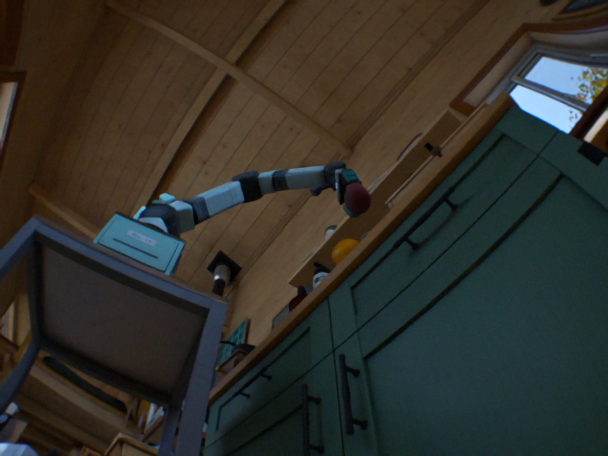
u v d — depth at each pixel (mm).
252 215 3143
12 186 2235
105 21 2057
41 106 2027
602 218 318
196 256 3415
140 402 3314
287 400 674
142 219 947
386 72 2503
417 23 2304
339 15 2400
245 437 722
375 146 2348
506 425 306
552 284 351
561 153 411
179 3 2199
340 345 640
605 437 209
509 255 432
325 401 577
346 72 2564
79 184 2959
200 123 2934
